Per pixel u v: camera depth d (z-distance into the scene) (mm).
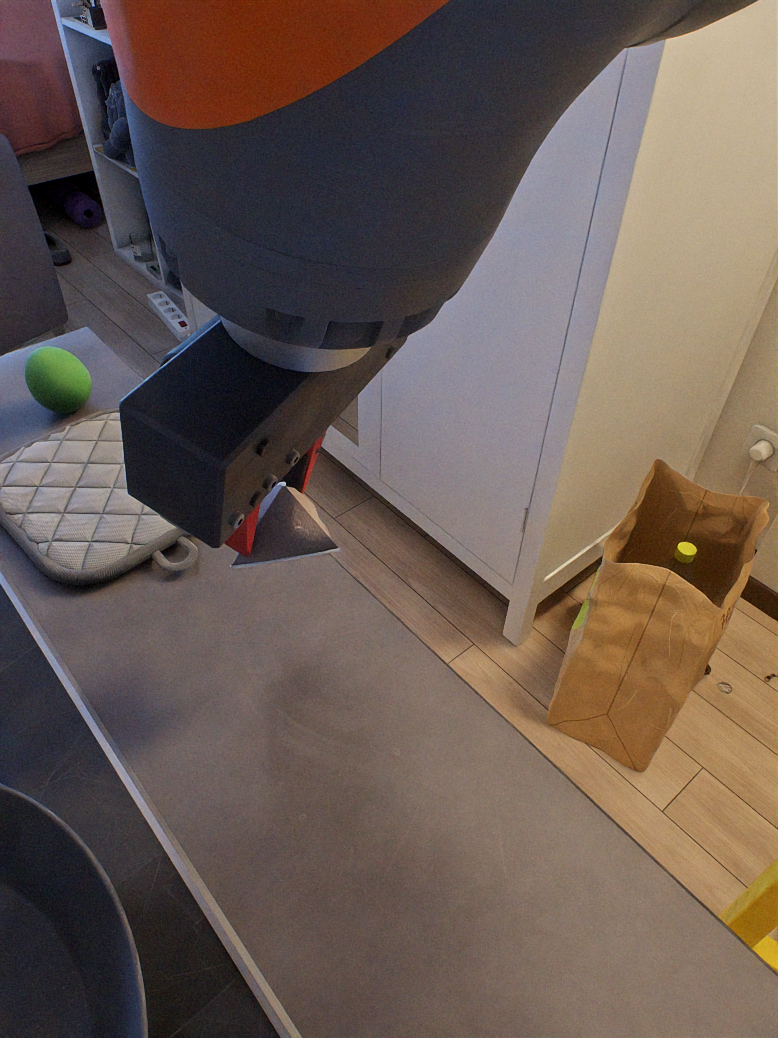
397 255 173
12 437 515
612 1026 272
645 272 993
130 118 173
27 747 343
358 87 133
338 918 297
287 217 161
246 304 188
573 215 922
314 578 426
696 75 822
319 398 253
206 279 188
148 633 397
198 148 155
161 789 335
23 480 466
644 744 1254
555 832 323
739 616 1548
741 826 1231
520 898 304
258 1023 267
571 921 298
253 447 220
